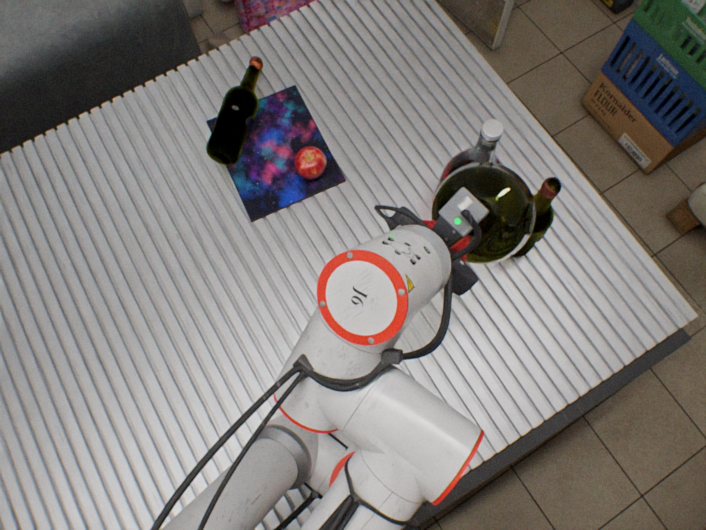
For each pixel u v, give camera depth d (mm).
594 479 1760
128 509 1067
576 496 1745
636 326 1169
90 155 1331
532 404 1132
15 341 1194
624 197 2087
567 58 2304
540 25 2362
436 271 494
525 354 1154
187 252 1243
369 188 1290
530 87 2257
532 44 2329
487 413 1124
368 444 473
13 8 1183
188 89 1403
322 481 886
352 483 477
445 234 553
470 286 598
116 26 1365
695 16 1576
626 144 2114
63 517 1064
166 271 1229
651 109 1912
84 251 1261
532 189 1280
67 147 1340
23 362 1178
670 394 1844
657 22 1701
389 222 596
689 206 1924
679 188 2096
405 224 597
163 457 1110
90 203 1301
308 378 480
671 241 2025
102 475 1100
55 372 1159
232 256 1238
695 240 2024
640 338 1161
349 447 902
